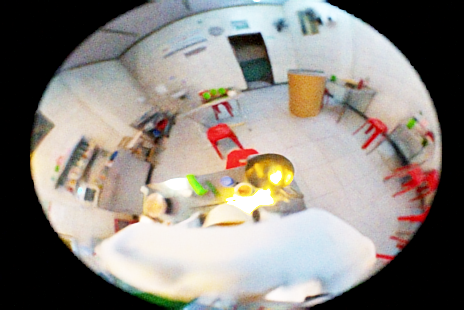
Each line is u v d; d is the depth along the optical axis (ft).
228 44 4.644
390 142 2.037
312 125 4.481
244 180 1.386
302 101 4.016
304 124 4.668
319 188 2.785
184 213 1.266
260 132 5.140
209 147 5.490
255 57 8.374
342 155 3.104
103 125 3.358
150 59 4.200
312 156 3.576
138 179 4.364
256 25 2.709
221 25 2.659
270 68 7.209
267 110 6.207
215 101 3.502
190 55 5.056
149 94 7.508
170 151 6.423
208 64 6.319
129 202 3.155
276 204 1.067
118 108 4.414
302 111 4.552
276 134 4.775
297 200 1.016
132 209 3.089
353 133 3.313
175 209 1.339
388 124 1.901
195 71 6.735
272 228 0.216
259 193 1.216
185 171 4.932
